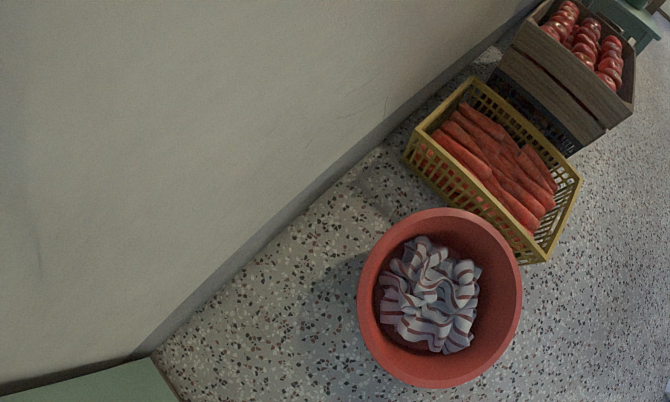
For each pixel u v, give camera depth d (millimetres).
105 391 303
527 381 467
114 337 342
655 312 446
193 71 175
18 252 123
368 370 524
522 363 486
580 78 367
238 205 393
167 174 233
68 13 74
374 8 264
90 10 83
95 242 201
